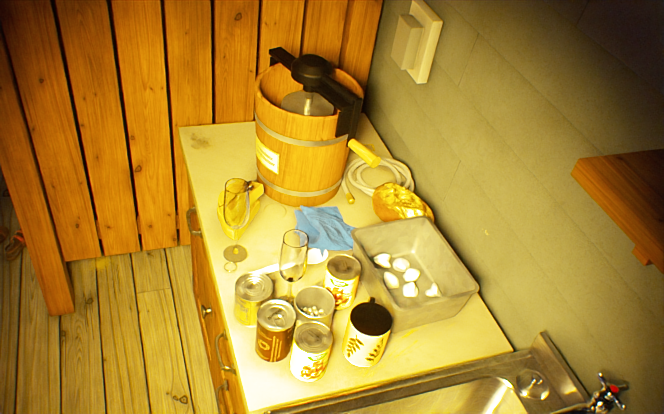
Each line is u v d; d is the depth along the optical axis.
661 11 0.924
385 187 1.528
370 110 2.038
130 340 2.201
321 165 1.476
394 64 1.808
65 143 1.788
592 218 1.114
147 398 2.044
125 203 2.016
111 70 1.675
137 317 2.280
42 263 2.038
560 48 1.141
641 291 1.025
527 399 1.186
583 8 1.067
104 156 1.862
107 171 1.904
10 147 1.702
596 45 1.060
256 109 1.452
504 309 1.436
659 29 0.929
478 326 1.356
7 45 1.541
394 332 1.303
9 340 2.138
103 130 1.798
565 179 1.170
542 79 1.193
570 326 1.219
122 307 2.303
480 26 1.366
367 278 1.351
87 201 1.961
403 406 1.180
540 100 1.218
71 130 1.764
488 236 1.454
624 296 1.073
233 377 1.449
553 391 1.207
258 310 1.167
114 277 2.404
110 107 1.753
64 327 2.206
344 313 1.334
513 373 1.227
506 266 1.398
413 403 1.185
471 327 1.351
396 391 1.161
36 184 1.814
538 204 1.264
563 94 1.143
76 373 2.078
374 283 1.314
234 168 1.654
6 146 1.696
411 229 1.447
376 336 1.150
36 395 2.001
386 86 1.891
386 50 1.849
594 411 1.036
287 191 1.533
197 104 1.839
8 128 1.660
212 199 1.551
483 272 1.503
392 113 1.868
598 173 0.804
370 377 1.222
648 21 0.946
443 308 1.299
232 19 1.684
